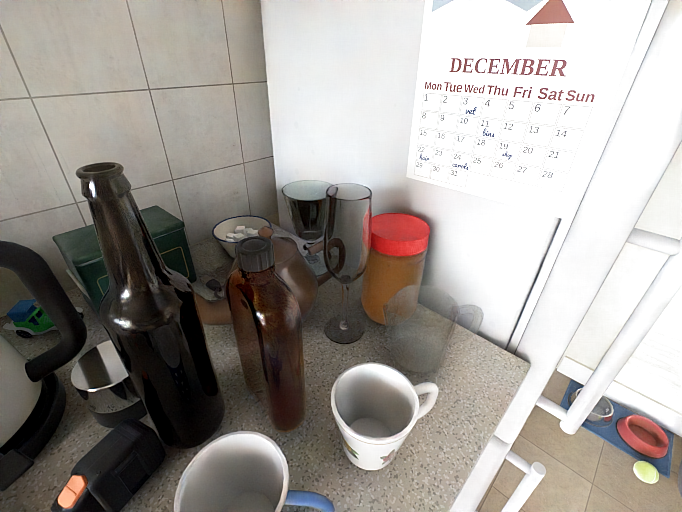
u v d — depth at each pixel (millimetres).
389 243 417
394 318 478
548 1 307
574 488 1126
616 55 289
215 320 434
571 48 308
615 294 1271
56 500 261
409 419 306
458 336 481
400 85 441
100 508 276
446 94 403
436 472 327
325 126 564
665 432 1294
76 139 485
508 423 529
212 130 625
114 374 337
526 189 381
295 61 556
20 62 416
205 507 269
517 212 398
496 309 467
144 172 568
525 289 427
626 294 1245
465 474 326
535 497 1102
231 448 279
